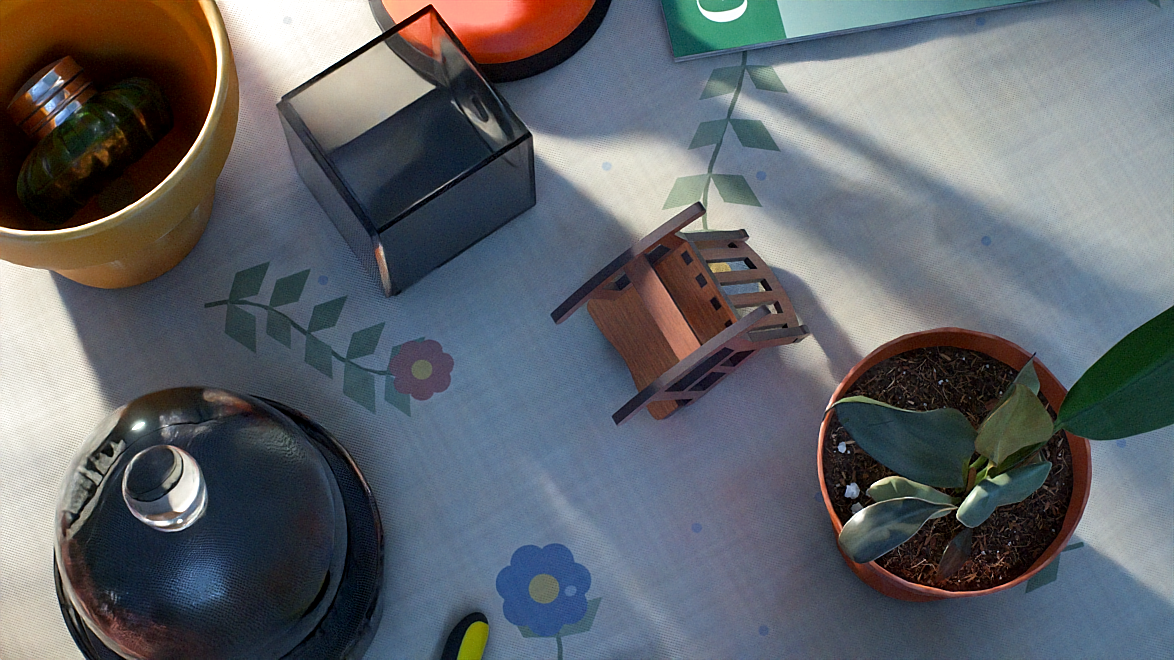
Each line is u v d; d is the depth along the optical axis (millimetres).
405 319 893
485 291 897
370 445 874
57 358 884
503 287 898
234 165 916
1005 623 851
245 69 932
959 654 847
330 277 899
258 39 936
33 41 855
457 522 864
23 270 899
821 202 913
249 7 942
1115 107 930
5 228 766
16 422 875
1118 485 871
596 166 918
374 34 938
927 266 904
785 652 846
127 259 833
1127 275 903
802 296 898
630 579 856
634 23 940
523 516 865
